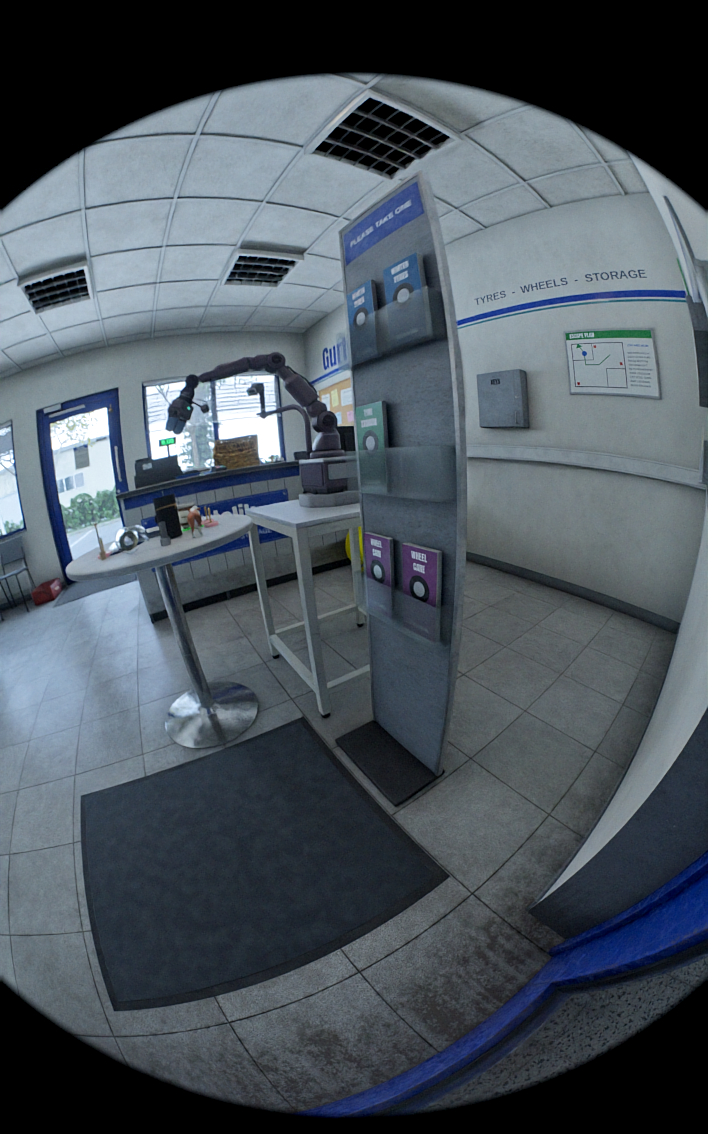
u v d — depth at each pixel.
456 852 0.676
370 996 0.333
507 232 1.216
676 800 0.216
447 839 0.718
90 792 0.803
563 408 1.648
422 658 0.831
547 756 0.914
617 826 0.319
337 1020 0.274
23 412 2.163
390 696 1.022
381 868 0.657
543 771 0.863
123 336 2.442
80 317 1.647
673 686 0.581
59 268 0.836
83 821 0.682
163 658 1.655
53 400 2.367
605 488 1.605
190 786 0.902
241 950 0.429
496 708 1.175
